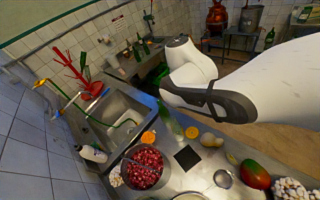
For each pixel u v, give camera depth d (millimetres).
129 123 1206
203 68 274
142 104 897
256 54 2112
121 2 1378
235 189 408
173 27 2303
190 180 484
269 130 1182
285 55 94
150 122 768
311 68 75
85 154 518
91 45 1342
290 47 94
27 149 333
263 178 346
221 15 1635
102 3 1227
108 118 1172
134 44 1787
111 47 1549
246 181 380
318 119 77
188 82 270
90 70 1455
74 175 425
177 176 511
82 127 904
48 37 996
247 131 1265
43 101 758
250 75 118
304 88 79
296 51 87
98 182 518
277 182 334
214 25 1771
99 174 595
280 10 1485
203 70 274
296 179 359
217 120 172
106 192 473
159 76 1861
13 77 555
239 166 457
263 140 1140
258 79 110
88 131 853
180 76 275
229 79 142
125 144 690
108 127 1212
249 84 117
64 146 544
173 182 498
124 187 538
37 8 858
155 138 685
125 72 1330
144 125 746
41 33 944
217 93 147
